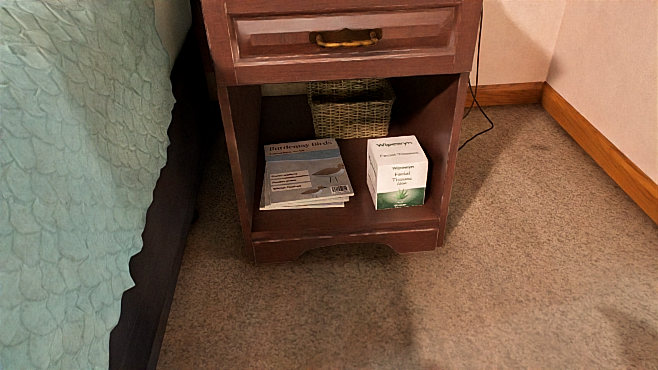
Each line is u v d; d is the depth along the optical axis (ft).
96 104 1.726
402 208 3.684
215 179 4.572
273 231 3.515
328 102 4.863
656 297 3.315
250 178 3.690
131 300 2.072
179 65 3.414
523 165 4.636
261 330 3.163
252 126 4.101
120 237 1.788
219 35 2.570
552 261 3.605
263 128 4.745
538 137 5.047
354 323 3.190
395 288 3.425
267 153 4.259
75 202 1.474
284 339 3.103
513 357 2.961
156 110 2.316
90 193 1.586
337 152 4.245
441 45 2.732
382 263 3.627
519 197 4.237
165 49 2.547
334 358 2.982
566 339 3.058
